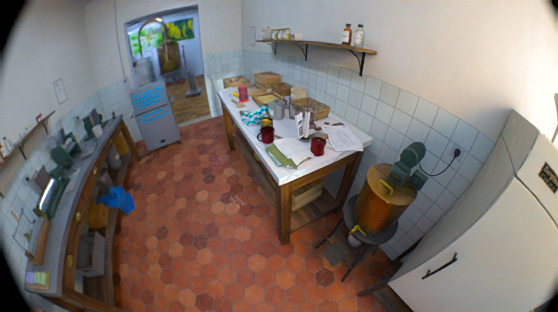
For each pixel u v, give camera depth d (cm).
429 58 59.9
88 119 111.1
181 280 99.2
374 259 121.5
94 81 151.7
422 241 74.4
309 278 112.7
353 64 106.0
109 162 157.2
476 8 24.4
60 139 65.6
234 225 150.7
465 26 34.8
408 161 69.8
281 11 150.8
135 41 476.2
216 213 159.8
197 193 178.5
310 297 99.6
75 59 88.0
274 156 90.0
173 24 542.5
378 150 111.4
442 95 61.1
